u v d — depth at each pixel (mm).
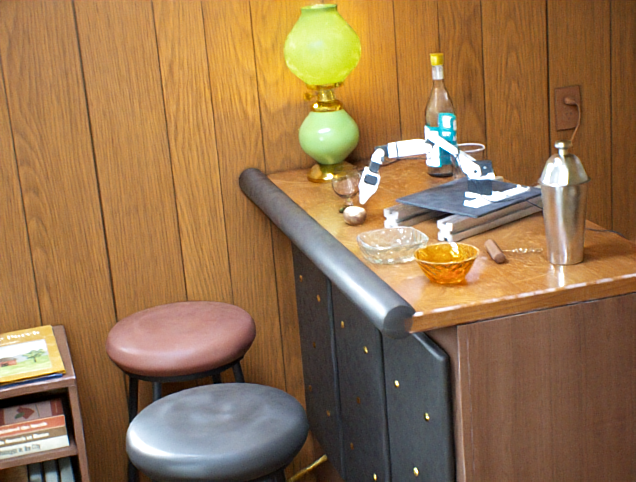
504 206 2390
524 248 2264
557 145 2108
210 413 2268
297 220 2524
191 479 2125
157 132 2928
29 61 2805
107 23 2830
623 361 2112
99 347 3030
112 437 3101
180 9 2867
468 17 3067
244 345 2709
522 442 2099
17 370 2660
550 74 3168
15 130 2837
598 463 2154
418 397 2202
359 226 2503
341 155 2877
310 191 2822
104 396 3067
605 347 2094
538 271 2130
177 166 2963
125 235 2973
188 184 2983
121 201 2948
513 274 2126
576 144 3242
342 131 2848
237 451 2135
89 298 2990
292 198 2773
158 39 2872
